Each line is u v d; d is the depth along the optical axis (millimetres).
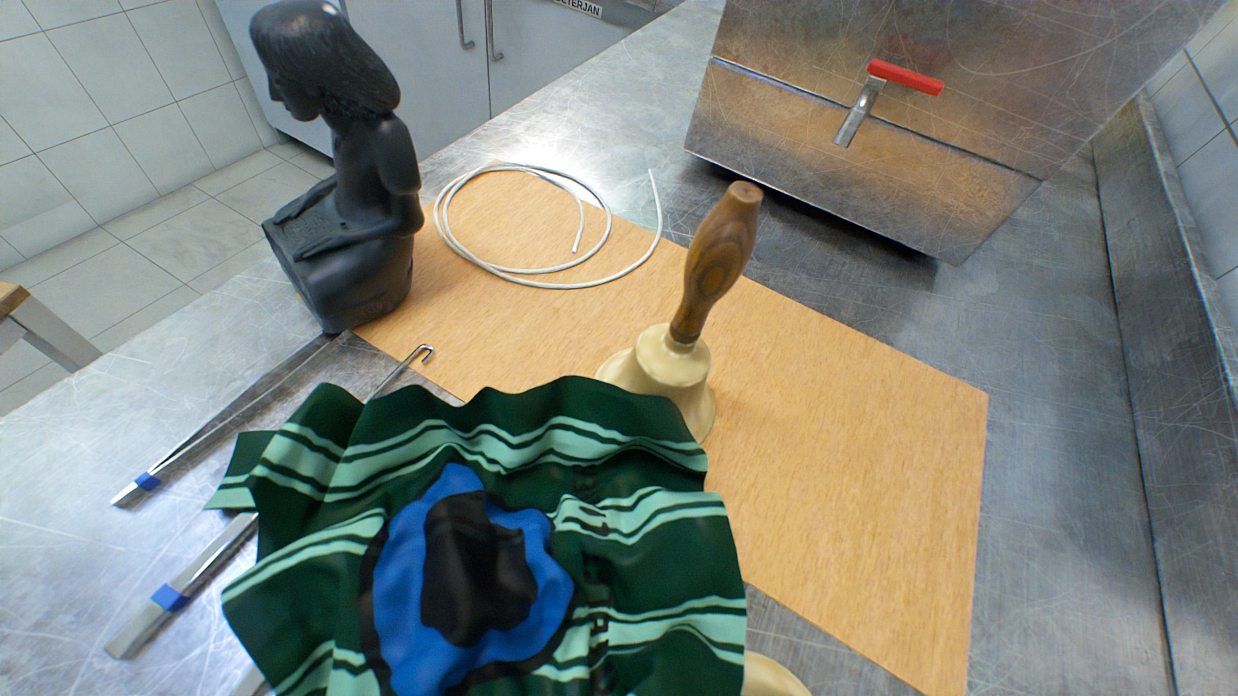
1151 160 490
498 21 1019
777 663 228
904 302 399
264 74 1581
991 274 436
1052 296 427
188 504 243
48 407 263
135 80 1426
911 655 240
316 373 295
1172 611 265
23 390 1183
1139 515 305
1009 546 283
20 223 1363
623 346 334
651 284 373
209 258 1498
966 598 260
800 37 358
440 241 373
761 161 434
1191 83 530
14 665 199
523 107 510
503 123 487
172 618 215
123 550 228
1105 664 250
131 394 273
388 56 1248
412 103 1317
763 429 308
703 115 434
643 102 548
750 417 312
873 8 326
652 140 502
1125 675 248
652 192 448
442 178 423
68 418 261
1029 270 446
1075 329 405
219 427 260
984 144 344
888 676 235
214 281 1448
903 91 348
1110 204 515
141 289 1400
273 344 304
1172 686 248
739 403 317
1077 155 601
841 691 229
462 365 309
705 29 700
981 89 325
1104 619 264
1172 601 267
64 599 214
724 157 450
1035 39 297
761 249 417
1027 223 494
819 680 230
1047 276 444
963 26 309
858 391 335
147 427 263
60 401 266
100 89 1370
